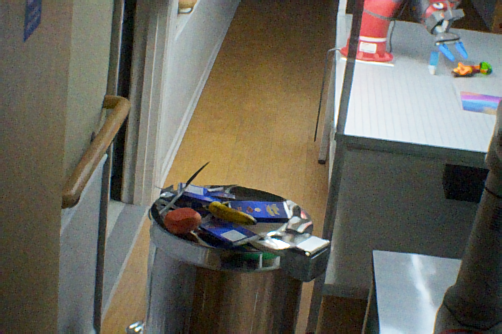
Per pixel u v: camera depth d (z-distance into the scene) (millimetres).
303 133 5594
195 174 3035
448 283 2388
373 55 4112
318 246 2864
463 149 3265
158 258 2922
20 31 1468
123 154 4816
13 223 1585
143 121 4326
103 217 3174
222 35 7248
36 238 1827
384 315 2214
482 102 3774
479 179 4278
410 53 4348
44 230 1912
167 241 2869
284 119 5783
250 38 7419
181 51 4828
